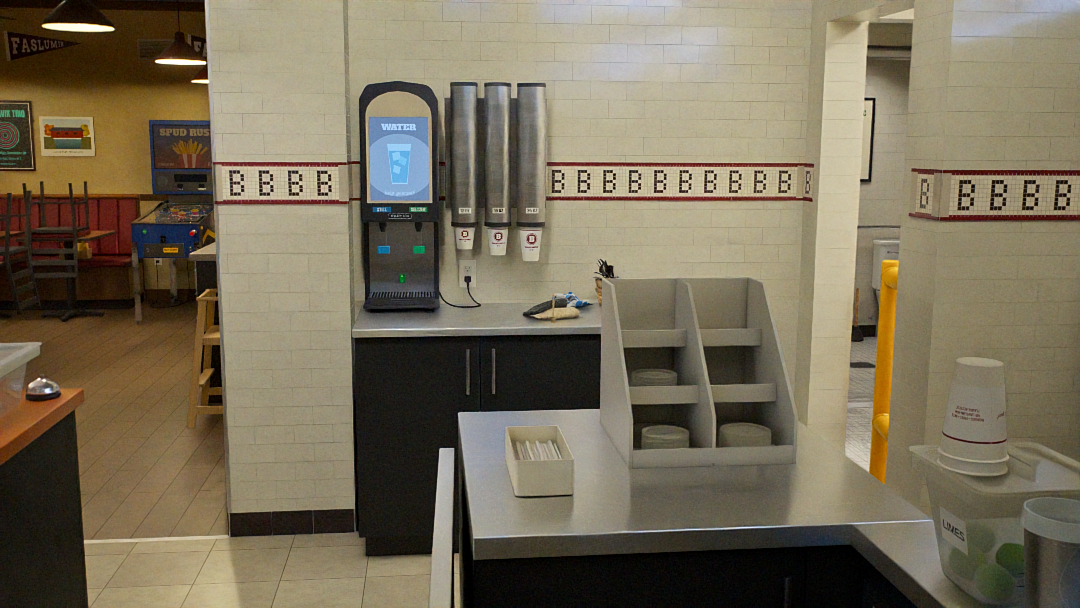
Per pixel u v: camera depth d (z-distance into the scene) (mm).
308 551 3927
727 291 2340
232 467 4027
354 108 4106
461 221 4061
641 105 4236
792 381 4504
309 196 3893
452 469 2127
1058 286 3304
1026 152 3220
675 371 2335
